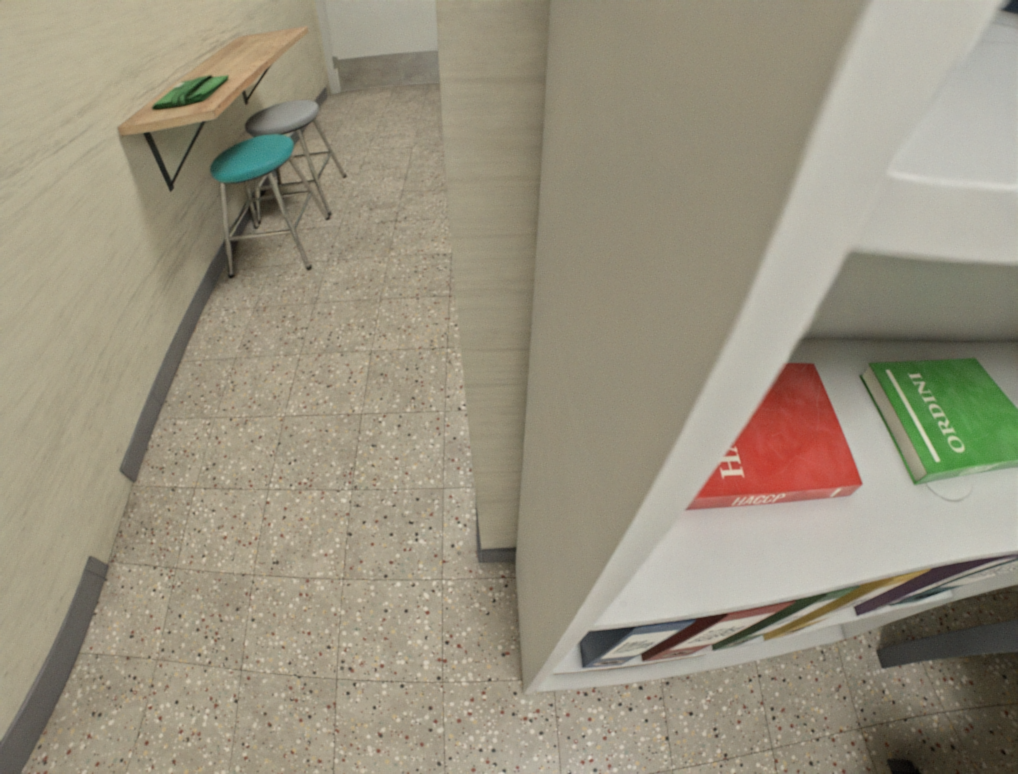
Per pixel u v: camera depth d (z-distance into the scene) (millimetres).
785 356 100
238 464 1336
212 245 1786
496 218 447
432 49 2941
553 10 270
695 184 103
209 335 1646
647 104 127
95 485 1106
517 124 373
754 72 71
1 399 840
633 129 143
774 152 70
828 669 1005
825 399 463
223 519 1231
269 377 1531
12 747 818
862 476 436
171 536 1187
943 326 538
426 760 908
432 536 1235
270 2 2025
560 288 319
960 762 870
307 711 954
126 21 1150
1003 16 206
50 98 940
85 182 1051
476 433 738
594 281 217
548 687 942
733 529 407
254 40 1686
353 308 1723
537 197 431
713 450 131
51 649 908
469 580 1168
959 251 82
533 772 898
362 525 1245
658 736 941
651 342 143
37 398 927
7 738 810
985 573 533
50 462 956
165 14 1303
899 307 508
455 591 1151
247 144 1636
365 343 1622
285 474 1325
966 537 390
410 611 1117
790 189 67
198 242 1675
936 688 958
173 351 1522
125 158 1194
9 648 828
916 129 86
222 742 890
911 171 71
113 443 1196
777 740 914
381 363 1572
